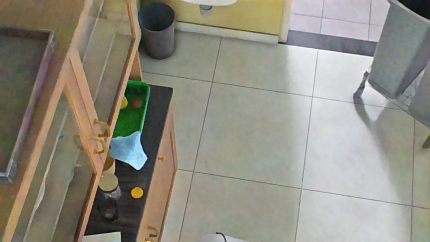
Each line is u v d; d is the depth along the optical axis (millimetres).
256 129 3873
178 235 3550
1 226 1533
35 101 1679
